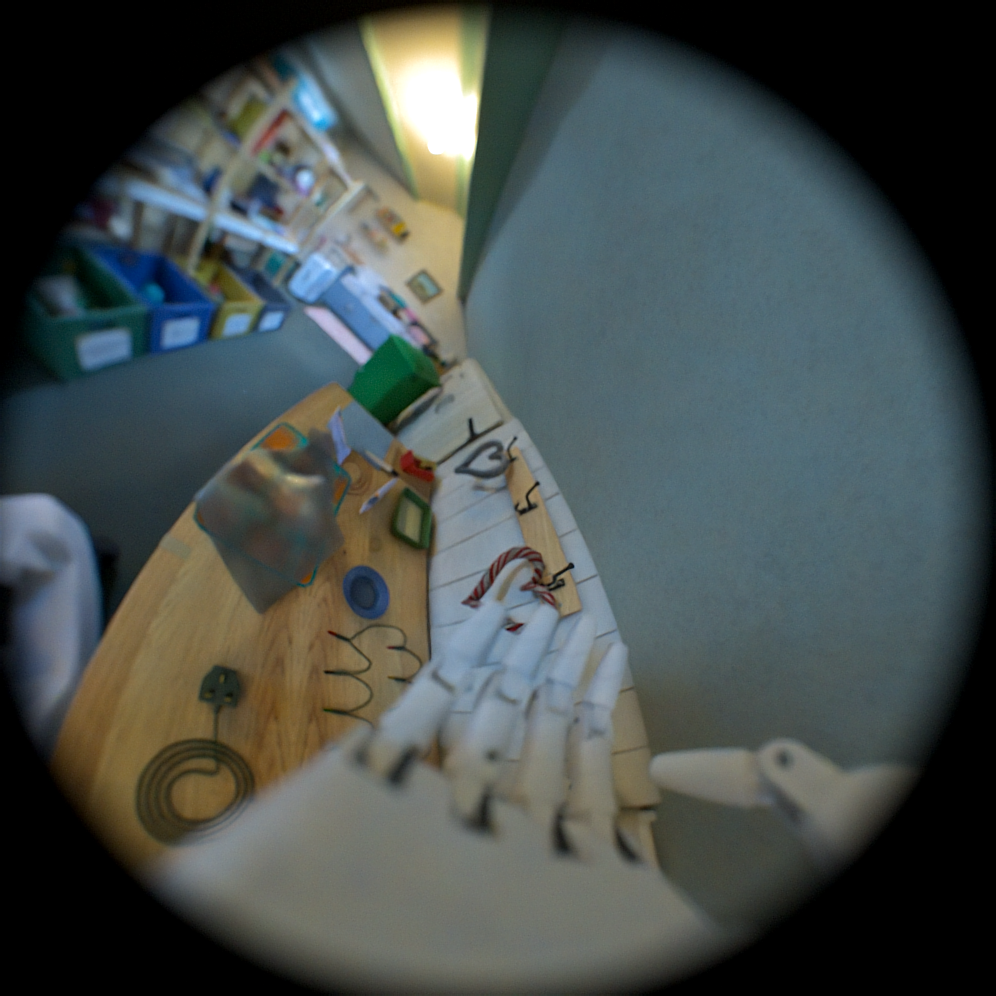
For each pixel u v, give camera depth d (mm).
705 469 122
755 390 56
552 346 367
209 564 120
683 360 110
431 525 691
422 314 2601
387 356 1243
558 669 62
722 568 106
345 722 174
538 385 500
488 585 362
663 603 179
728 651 80
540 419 536
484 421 868
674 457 159
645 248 72
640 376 175
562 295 255
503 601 414
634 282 113
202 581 104
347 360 1730
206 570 114
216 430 452
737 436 83
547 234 189
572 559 382
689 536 148
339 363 1582
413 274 1965
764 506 67
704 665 100
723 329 59
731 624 85
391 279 1945
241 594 151
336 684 208
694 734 74
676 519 166
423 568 564
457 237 1535
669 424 156
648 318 125
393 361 1249
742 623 75
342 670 230
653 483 198
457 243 1626
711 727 62
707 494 123
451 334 3003
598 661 253
